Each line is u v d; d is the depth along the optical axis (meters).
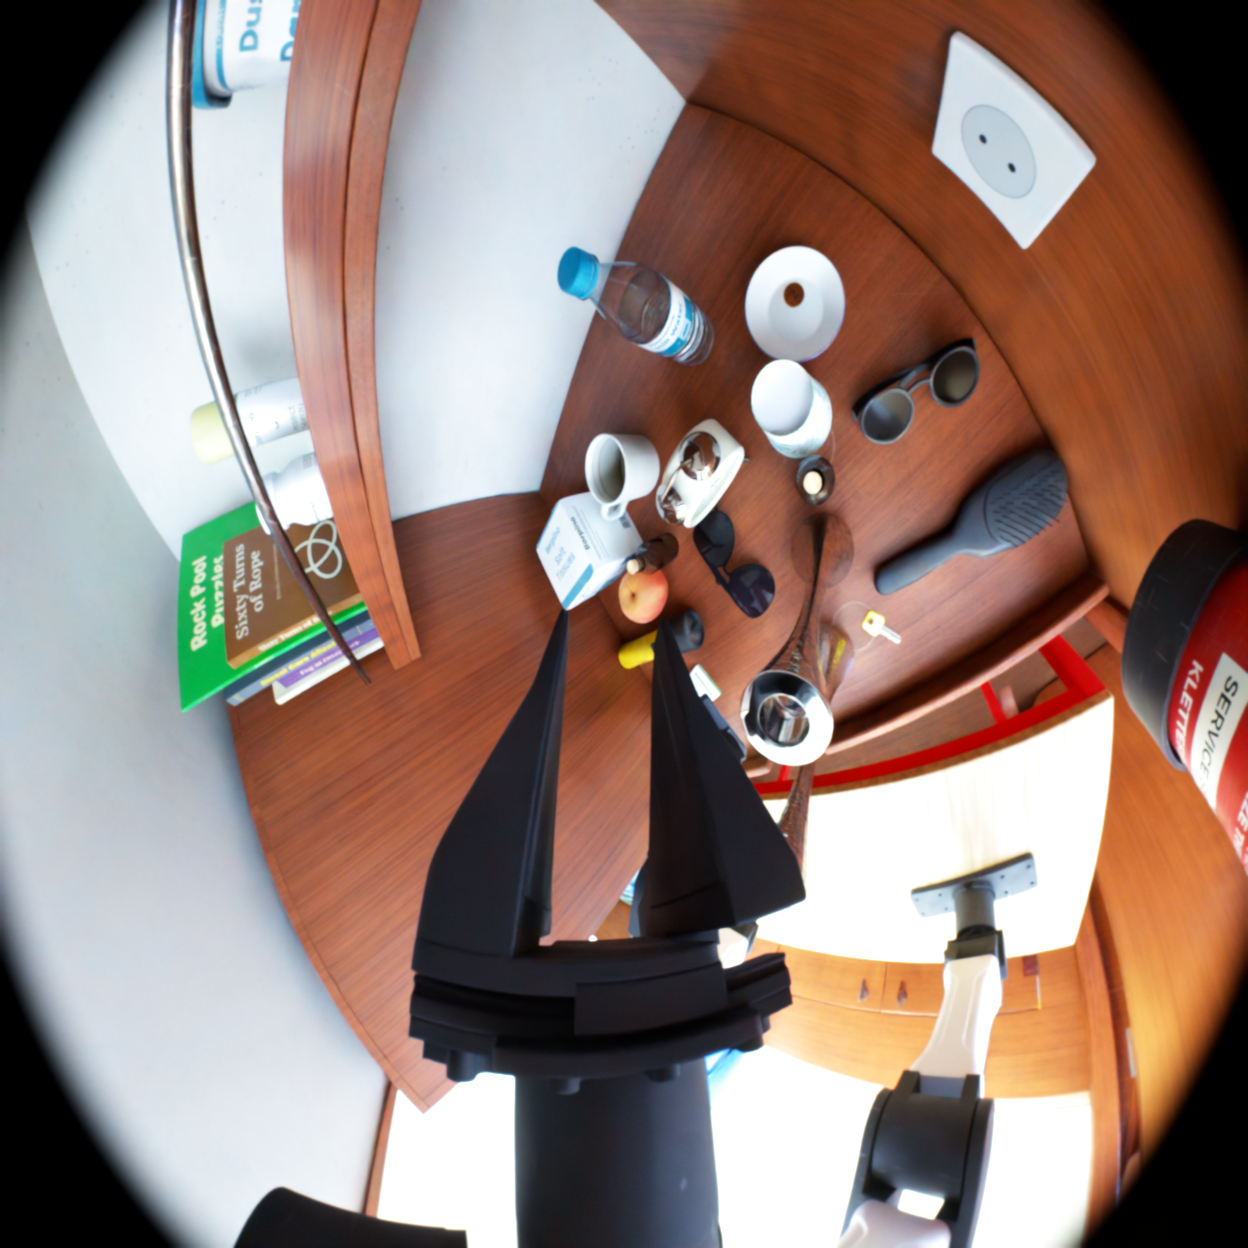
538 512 0.607
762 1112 0.309
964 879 0.184
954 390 0.137
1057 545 0.100
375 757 0.277
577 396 0.464
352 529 0.159
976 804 0.178
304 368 0.075
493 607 0.462
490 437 0.457
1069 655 0.113
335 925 0.165
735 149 0.172
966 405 0.141
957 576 0.189
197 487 0.120
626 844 0.407
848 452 0.238
